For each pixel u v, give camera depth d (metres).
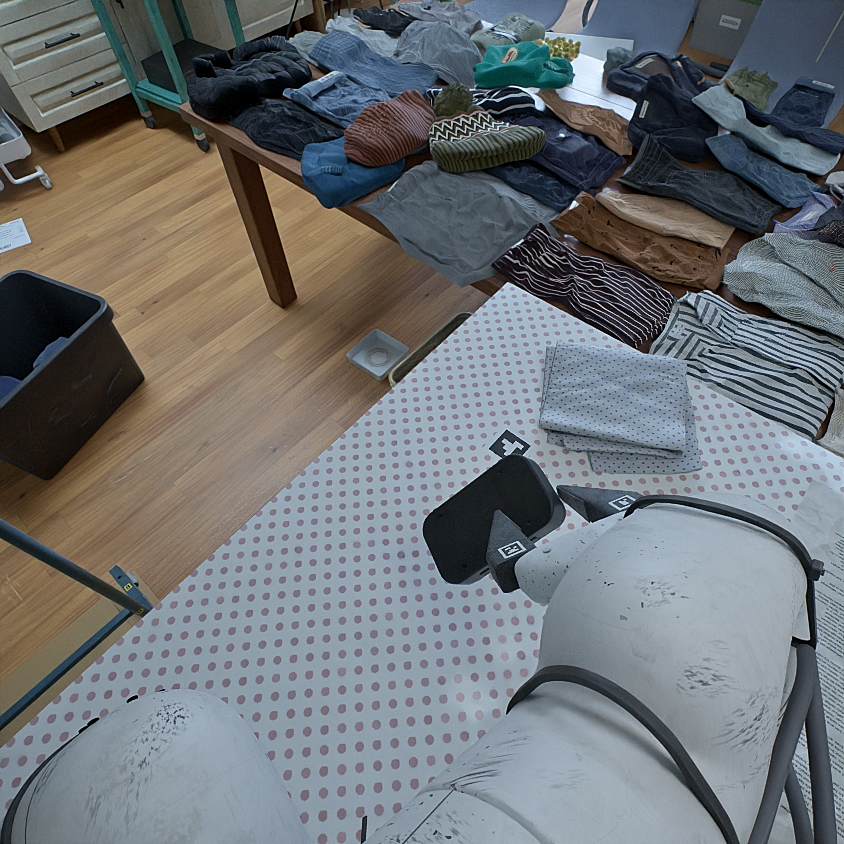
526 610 0.631
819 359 0.968
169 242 2.424
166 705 0.200
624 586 0.185
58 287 1.761
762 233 1.213
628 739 0.167
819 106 2.021
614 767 0.156
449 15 1.777
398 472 0.735
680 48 3.352
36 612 1.535
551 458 0.742
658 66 1.487
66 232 2.476
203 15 2.932
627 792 0.151
